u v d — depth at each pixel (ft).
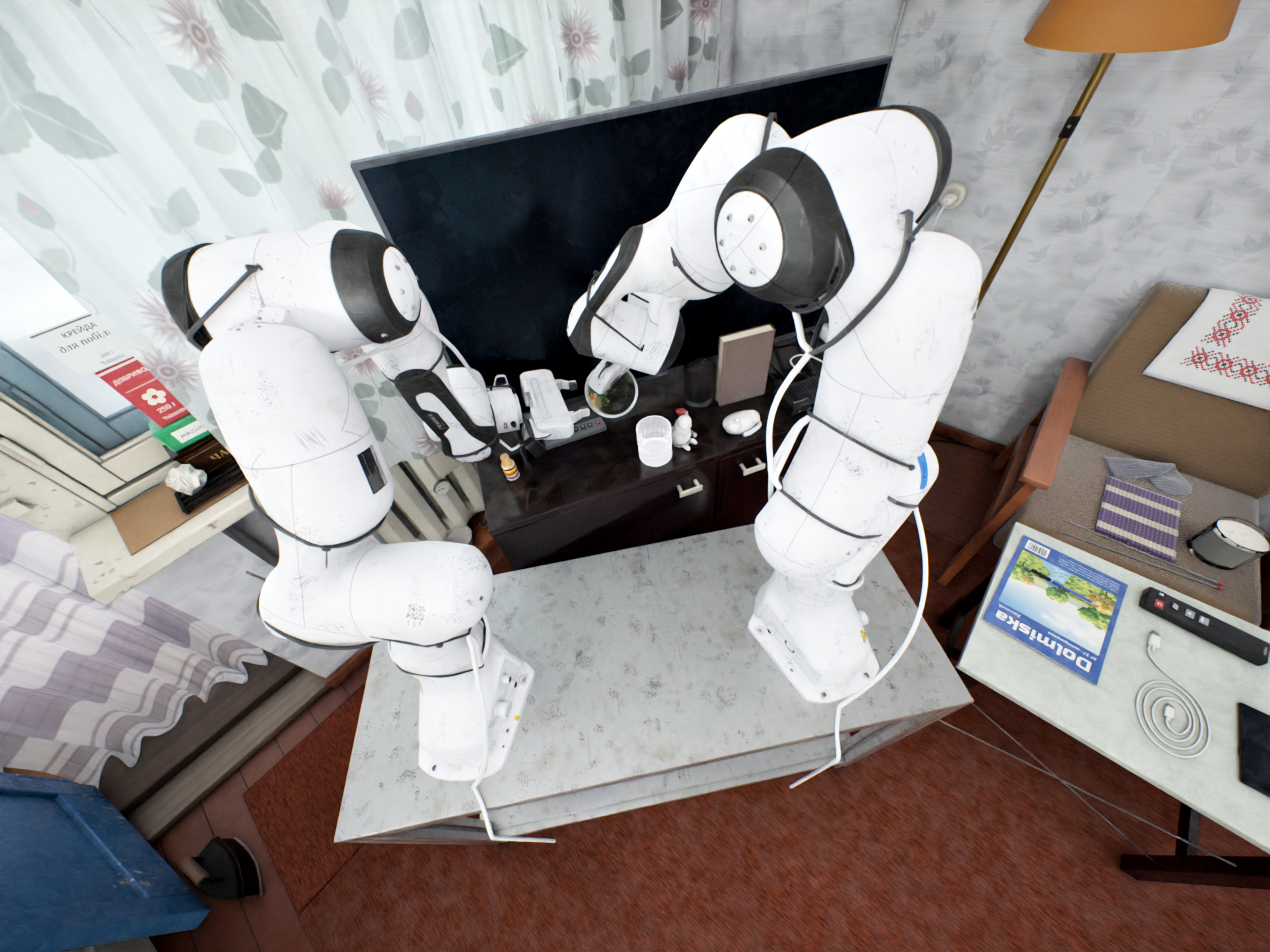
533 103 3.394
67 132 1.890
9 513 2.796
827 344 1.262
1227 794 2.536
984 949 3.327
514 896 3.738
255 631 4.016
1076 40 2.943
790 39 4.845
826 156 1.031
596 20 3.302
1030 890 3.501
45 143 1.839
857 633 2.281
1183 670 2.942
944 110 4.425
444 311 2.860
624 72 3.858
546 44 3.121
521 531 3.362
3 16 1.708
